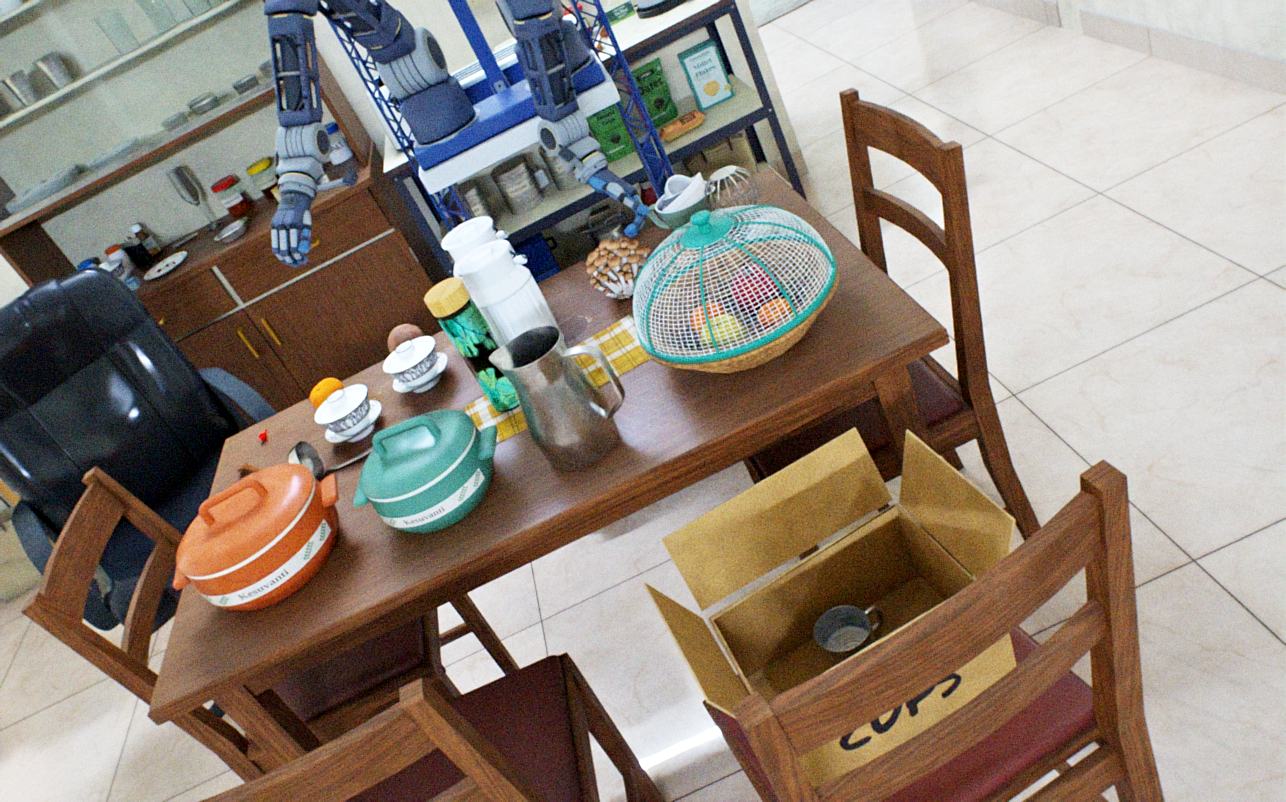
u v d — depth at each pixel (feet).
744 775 6.029
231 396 8.099
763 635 4.492
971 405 5.490
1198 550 5.933
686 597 7.399
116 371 8.322
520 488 4.895
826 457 4.357
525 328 5.649
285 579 4.867
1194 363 7.103
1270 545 5.764
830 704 2.766
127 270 10.627
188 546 4.980
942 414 5.489
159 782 8.275
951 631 2.771
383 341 10.684
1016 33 12.770
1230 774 4.903
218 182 10.738
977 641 2.859
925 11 14.725
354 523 5.290
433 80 6.780
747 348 4.556
